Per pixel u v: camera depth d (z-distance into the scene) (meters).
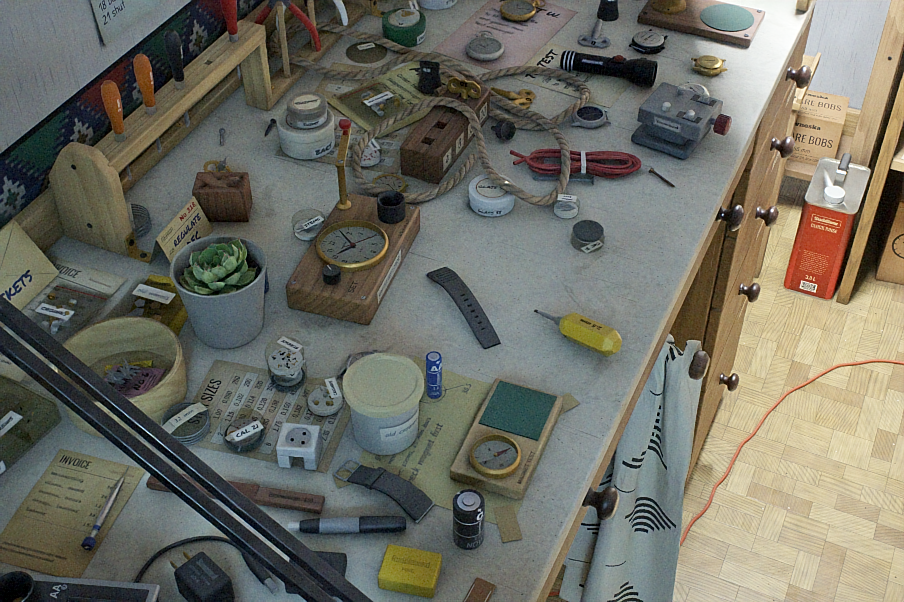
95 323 1.114
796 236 2.481
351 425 1.082
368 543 0.987
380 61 1.538
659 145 1.385
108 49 1.305
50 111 1.246
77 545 0.985
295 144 1.365
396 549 0.963
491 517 1.006
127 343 1.141
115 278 1.226
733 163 1.376
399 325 1.178
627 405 1.129
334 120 1.439
